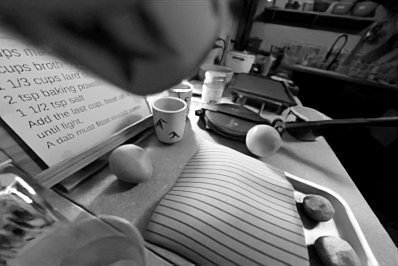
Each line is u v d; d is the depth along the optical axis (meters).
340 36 2.372
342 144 2.237
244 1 1.441
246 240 0.158
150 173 0.216
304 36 2.537
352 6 2.158
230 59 0.989
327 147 0.411
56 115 0.198
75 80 0.214
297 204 0.240
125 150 0.208
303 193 0.259
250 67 1.009
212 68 0.874
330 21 2.311
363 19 2.021
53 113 0.195
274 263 0.146
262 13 2.584
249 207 0.180
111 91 0.263
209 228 0.166
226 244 0.158
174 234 0.167
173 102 0.313
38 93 0.181
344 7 2.035
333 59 2.433
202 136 0.365
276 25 2.600
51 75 0.190
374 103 2.184
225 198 0.189
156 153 0.292
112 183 0.224
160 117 0.261
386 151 1.297
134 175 0.200
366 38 2.199
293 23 2.501
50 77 0.189
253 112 0.453
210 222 0.170
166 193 0.224
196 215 0.176
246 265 0.149
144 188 0.225
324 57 2.515
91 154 0.223
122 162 0.198
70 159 0.198
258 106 0.606
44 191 0.200
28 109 0.174
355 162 1.561
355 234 0.196
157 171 0.256
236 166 0.238
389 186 1.183
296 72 2.346
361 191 1.388
